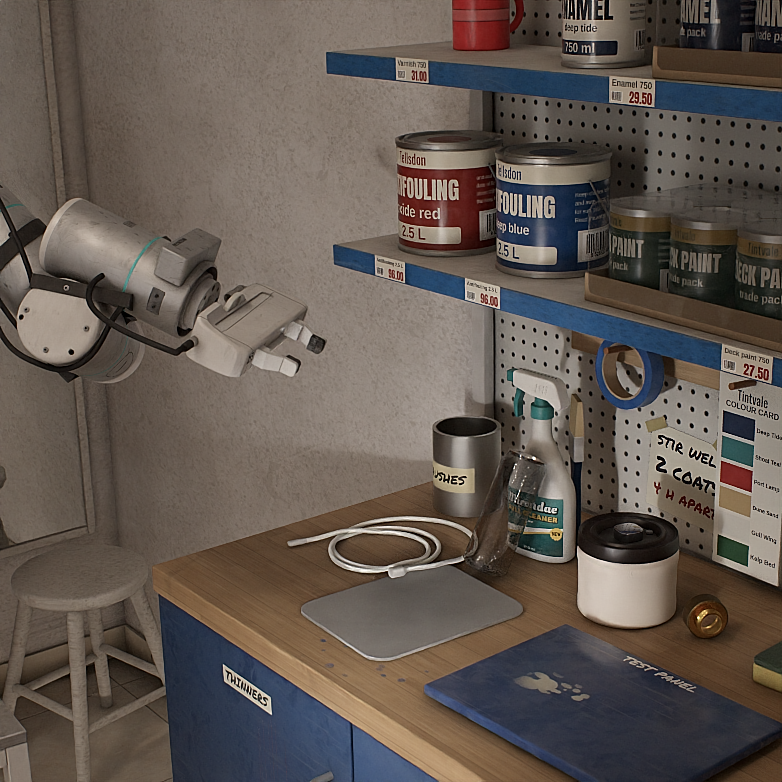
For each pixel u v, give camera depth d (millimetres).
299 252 2817
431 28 2377
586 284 1845
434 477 2310
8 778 1866
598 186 1954
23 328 1719
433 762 1660
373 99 2536
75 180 3460
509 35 2098
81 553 3330
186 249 1700
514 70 1825
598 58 1785
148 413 3470
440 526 2258
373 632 1917
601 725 1652
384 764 1756
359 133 2588
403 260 2099
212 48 2918
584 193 1943
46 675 3384
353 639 1899
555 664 1790
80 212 1734
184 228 3154
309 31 2646
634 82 1672
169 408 3379
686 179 2008
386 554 2163
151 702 3586
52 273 1756
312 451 2925
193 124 3036
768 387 1883
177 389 3329
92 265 1718
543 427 2083
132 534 3677
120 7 3181
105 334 1717
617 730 1641
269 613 1988
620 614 1908
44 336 1714
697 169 1989
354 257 2178
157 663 3304
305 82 2688
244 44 2823
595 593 1920
